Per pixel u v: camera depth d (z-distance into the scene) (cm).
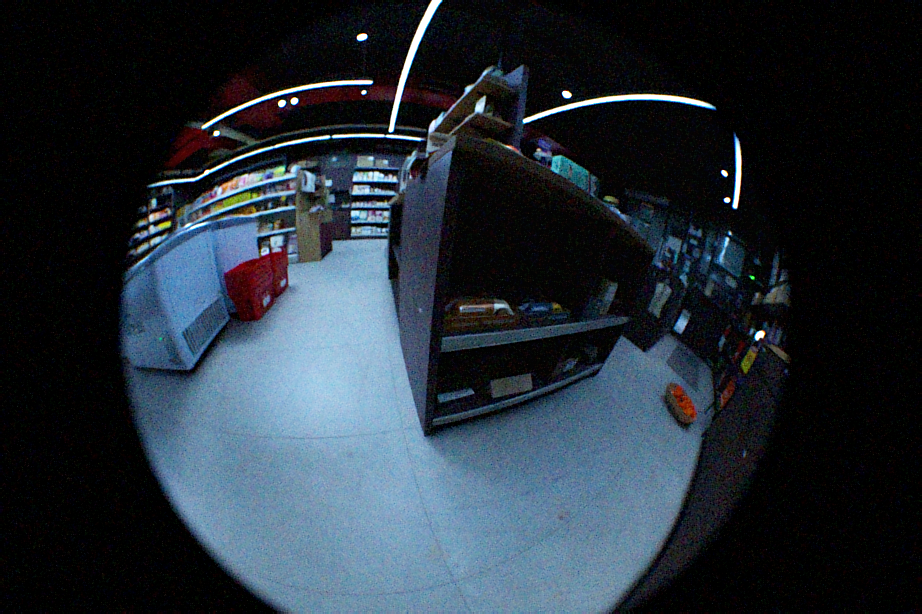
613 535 29.0
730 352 84.8
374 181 396.1
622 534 27.7
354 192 380.9
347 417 69.3
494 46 70.0
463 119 105.9
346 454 55.8
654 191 198.6
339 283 186.8
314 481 42.9
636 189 235.1
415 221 54.4
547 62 84.1
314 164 304.9
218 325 76.5
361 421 69.5
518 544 35.1
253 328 99.7
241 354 77.1
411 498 47.7
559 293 75.8
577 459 62.9
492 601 16.7
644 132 119.6
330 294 162.2
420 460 60.6
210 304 68.9
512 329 55.3
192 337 51.2
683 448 52.3
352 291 173.2
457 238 70.7
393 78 128.3
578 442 70.5
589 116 168.7
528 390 82.3
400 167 385.0
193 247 40.9
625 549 20.9
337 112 225.7
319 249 247.4
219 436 34.6
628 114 105.3
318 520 31.7
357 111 244.2
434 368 50.3
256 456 39.3
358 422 68.7
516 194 57.9
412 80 139.3
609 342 101.7
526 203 71.1
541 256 82.8
